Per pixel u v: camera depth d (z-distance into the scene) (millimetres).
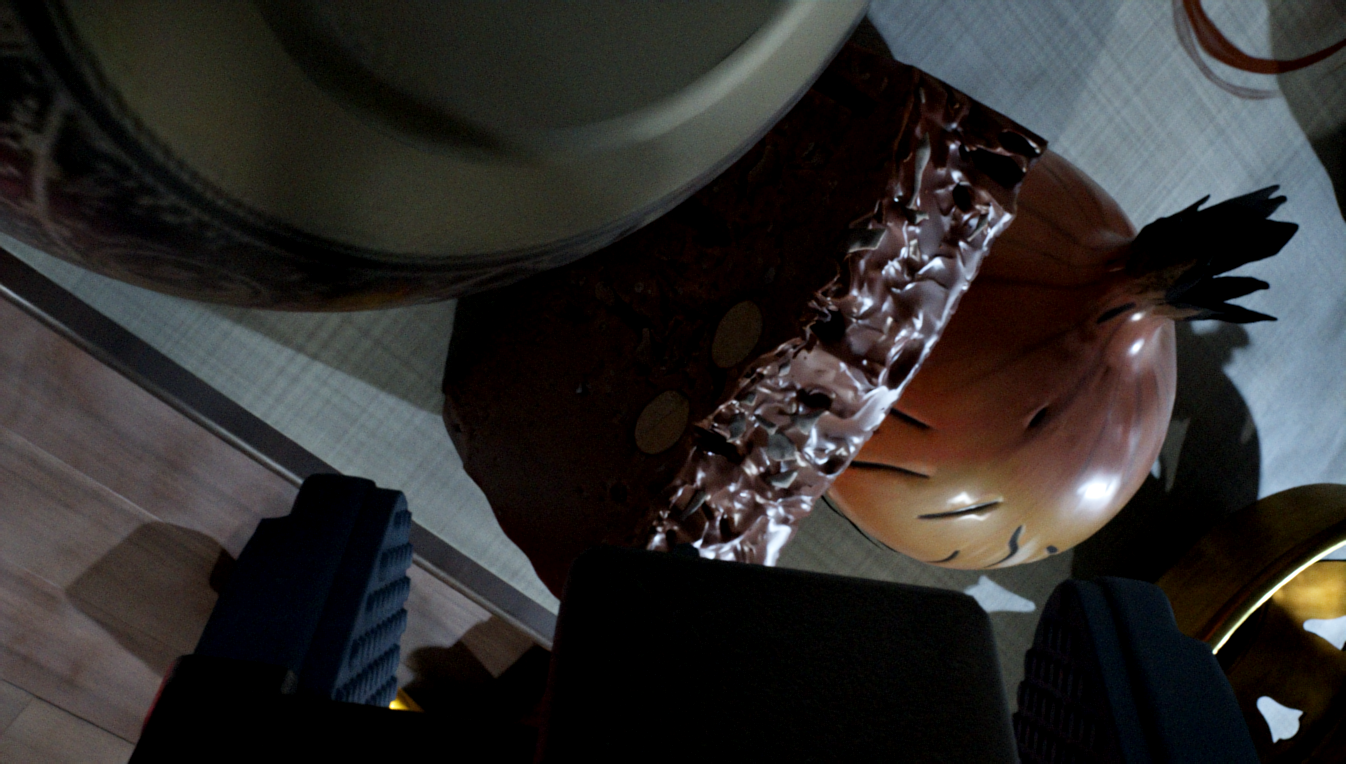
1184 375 458
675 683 141
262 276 194
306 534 210
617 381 331
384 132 175
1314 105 439
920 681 145
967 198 319
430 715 173
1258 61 424
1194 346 455
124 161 177
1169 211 432
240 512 1265
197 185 179
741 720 138
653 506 315
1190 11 408
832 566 430
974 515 344
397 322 350
